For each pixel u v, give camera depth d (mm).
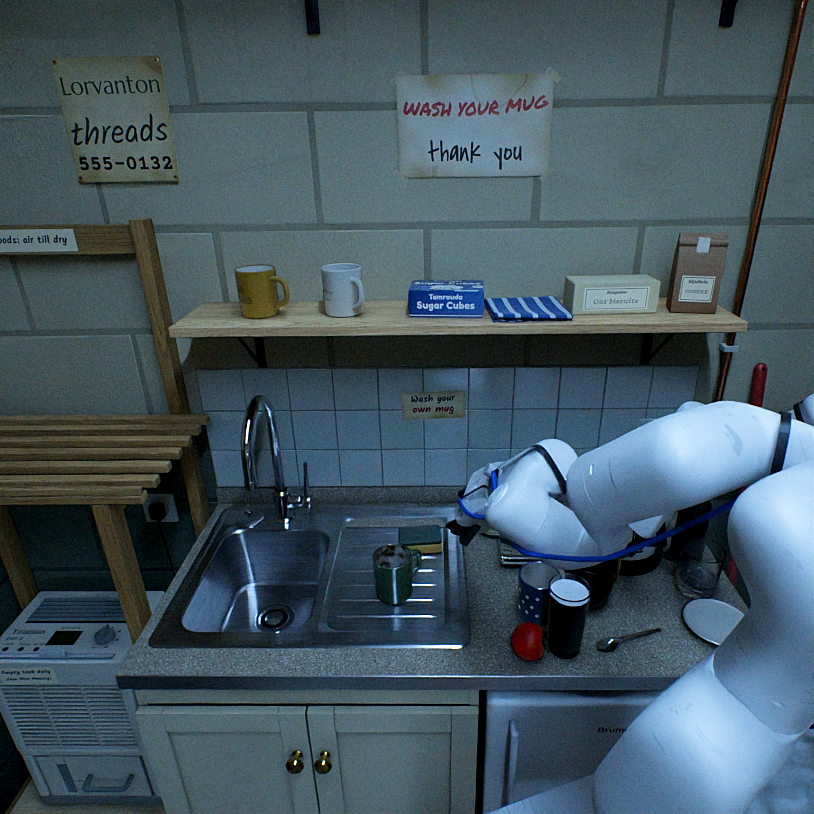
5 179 1210
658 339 1336
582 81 1124
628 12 1077
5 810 1597
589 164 1185
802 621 403
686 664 1032
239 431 1432
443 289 1152
